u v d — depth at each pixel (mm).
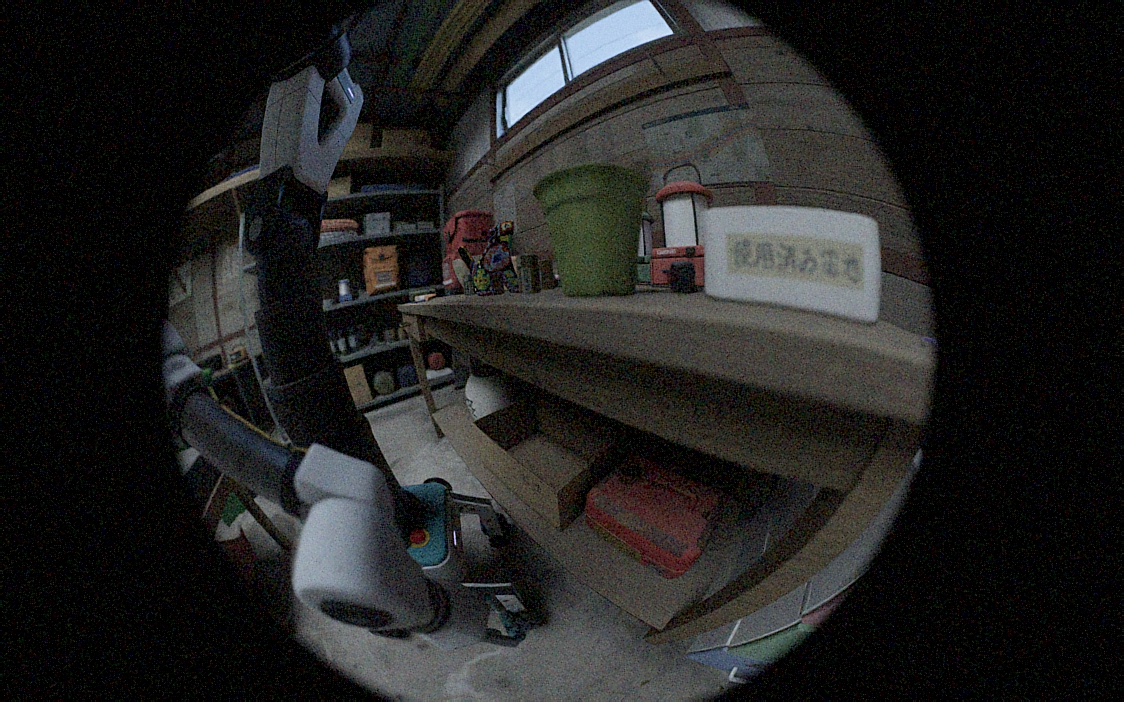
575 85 548
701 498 381
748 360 75
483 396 908
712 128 334
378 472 144
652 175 529
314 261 1219
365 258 1327
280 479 68
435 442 1177
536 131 784
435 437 1224
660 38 231
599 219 165
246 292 755
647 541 335
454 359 1792
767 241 97
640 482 475
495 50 734
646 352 114
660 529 338
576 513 540
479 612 110
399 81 602
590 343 142
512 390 1005
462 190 1433
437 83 978
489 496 823
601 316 131
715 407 119
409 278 1705
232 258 547
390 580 62
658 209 563
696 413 130
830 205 187
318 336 214
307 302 190
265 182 82
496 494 653
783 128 186
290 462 81
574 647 239
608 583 339
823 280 70
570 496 495
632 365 162
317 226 212
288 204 151
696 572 301
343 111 147
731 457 112
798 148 185
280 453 80
